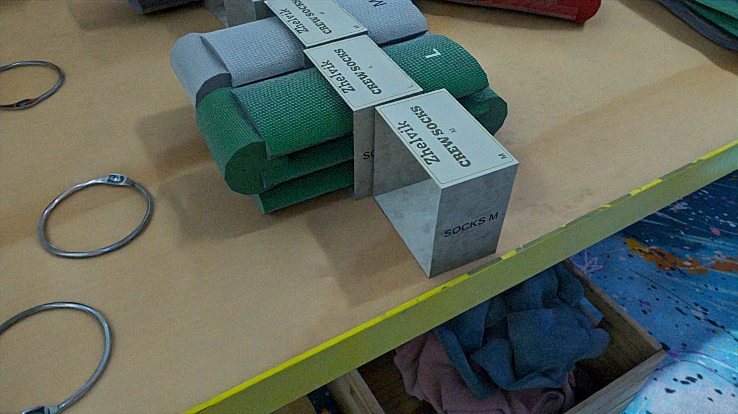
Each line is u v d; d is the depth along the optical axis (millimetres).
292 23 341
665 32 461
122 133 366
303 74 311
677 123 375
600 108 387
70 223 310
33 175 337
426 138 263
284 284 282
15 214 315
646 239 1288
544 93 399
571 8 458
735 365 1066
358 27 337
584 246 329
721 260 1245
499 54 436
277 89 297
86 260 292
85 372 248
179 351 255
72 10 485
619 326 918
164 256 294
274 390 250
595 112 384
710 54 437
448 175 245
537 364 845
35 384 244
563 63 427
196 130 368
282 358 253
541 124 374
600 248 1268
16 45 443
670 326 1126
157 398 239
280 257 294
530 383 822
